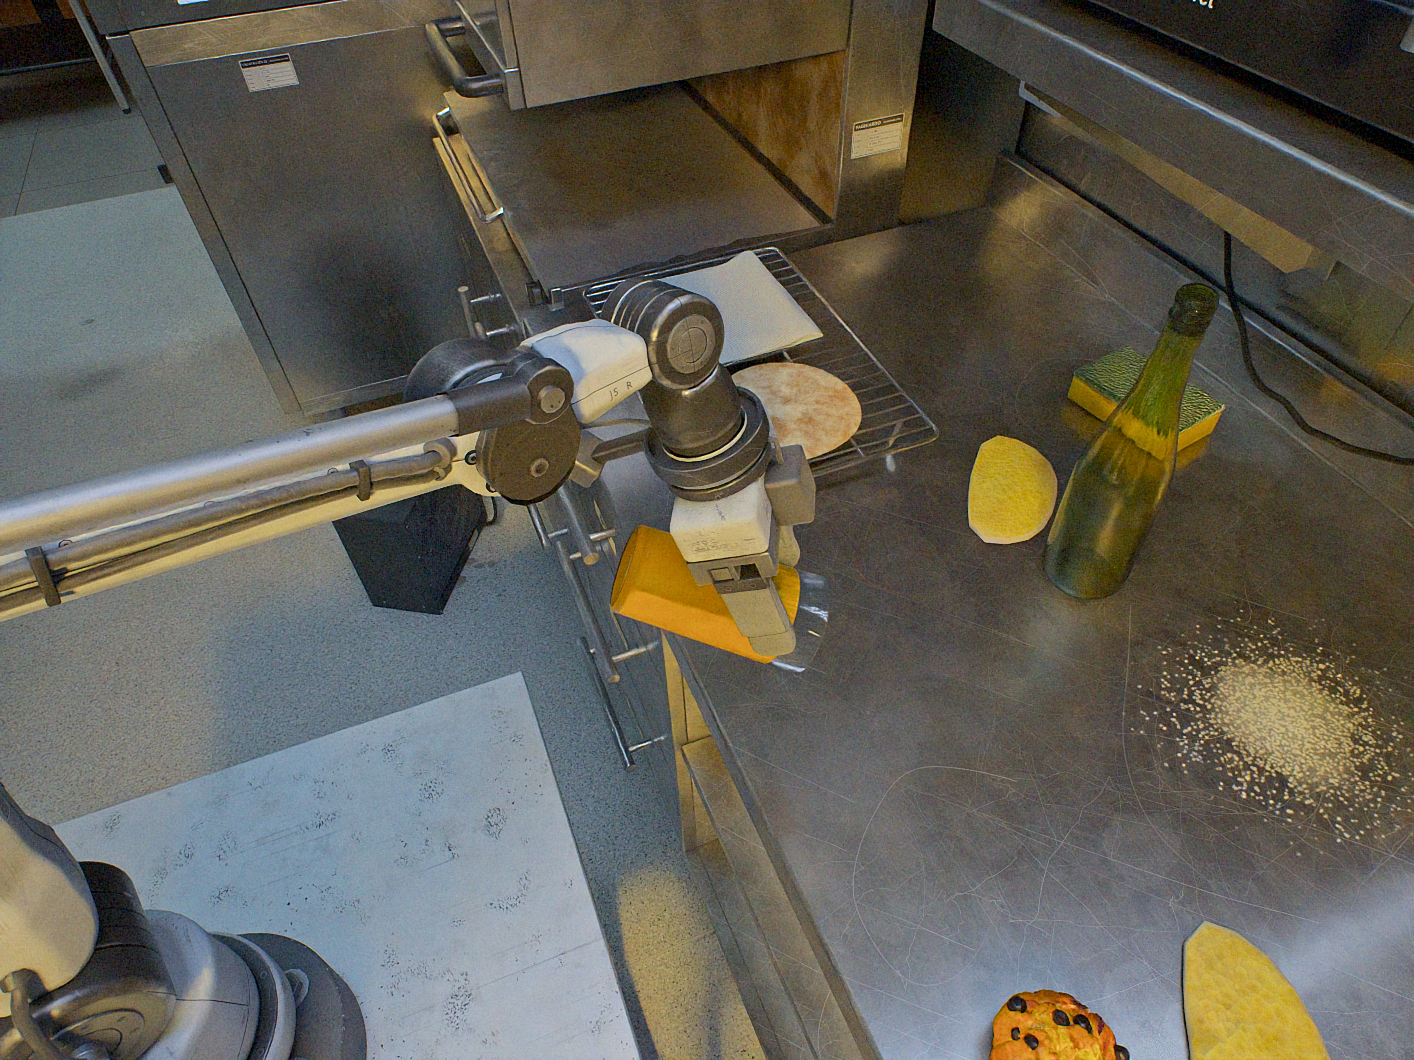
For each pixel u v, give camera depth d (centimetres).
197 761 172.8
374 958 62.7
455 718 75.8
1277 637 77.1
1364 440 87.5
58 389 255.8
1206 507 87.9
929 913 62.0
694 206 138.2
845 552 85.1
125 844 68.9
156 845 68.8
